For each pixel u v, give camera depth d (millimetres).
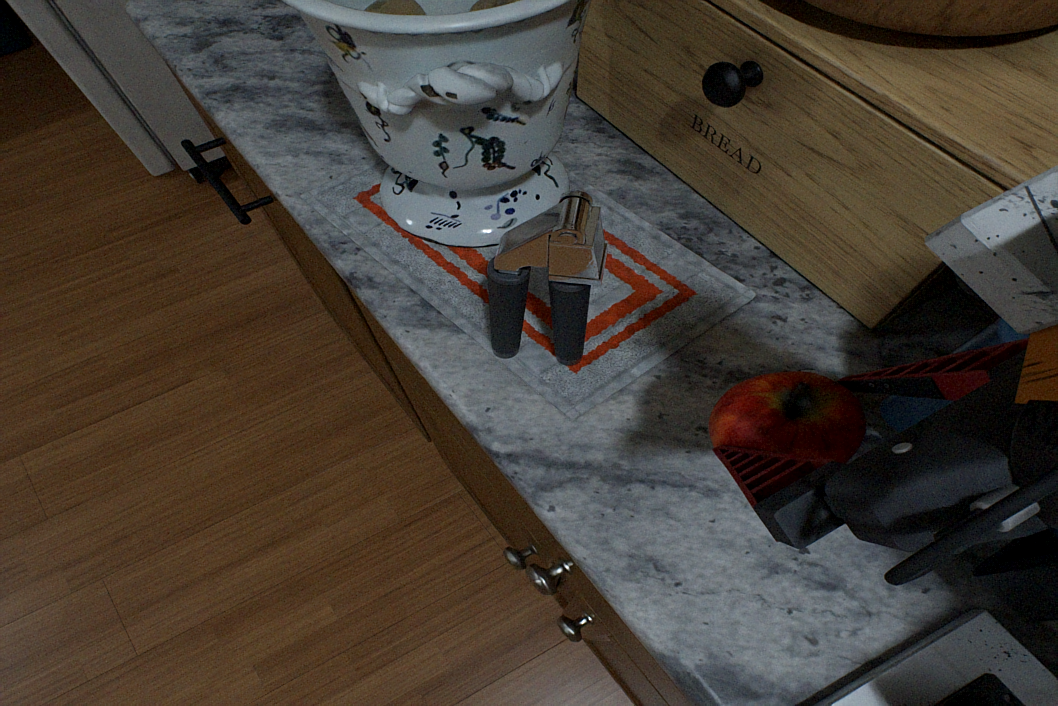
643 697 879
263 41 719
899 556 441
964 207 393
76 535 1361
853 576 435
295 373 1536
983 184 375
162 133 1622
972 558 439
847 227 477
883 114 400
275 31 727
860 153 429
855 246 482
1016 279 154
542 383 505
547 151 505
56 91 2036
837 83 415
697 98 521
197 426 1475
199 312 1625
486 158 470
